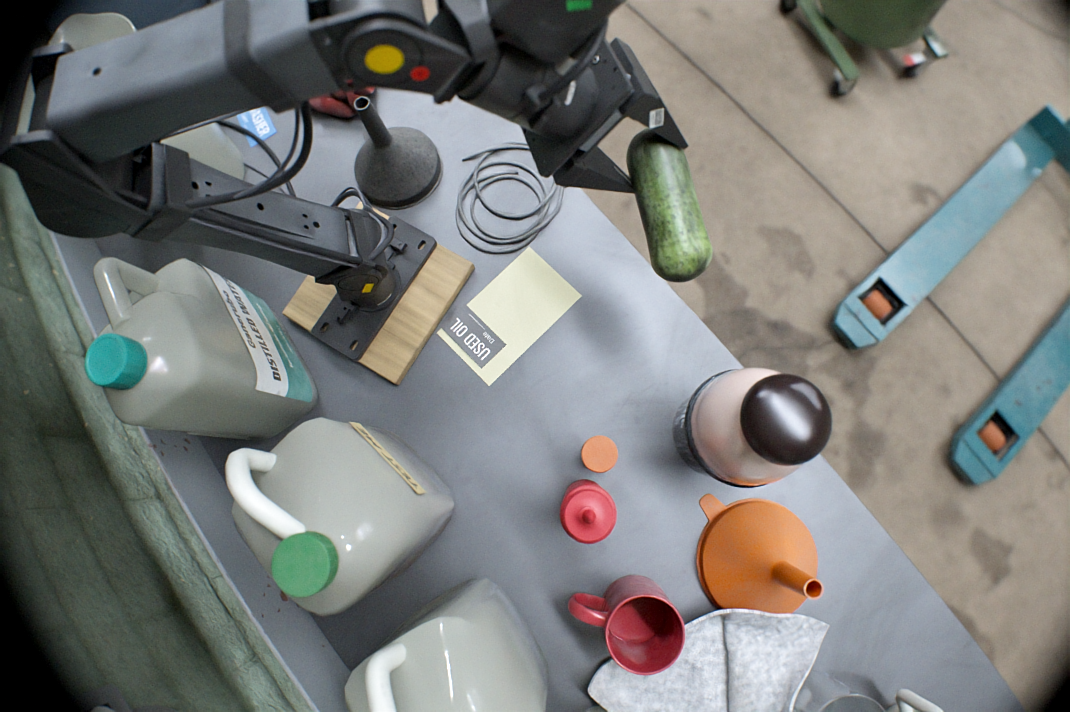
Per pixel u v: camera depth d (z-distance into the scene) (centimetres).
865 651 59.1
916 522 144.8
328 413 66.6
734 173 170.3
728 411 47.5
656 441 65.3
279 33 26.5
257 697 48.4
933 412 151.9
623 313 69.0
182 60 26.8
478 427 66.0
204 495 58.9
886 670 58.5
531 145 44.1
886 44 157.5
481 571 62.2
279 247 44.1
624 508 63.6
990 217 157.3
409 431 66.0
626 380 67.0
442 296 68.1
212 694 44.0
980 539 143.1
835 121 174.5
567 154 41.4
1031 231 164.9
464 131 75.5
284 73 28.2
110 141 28.5
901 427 151.1
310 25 26.2
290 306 68.1
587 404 66.4
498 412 66.4
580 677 59.3
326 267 52.4
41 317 56.5
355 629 60.7
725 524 60.5
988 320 158.0
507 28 30.3
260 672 51.4
